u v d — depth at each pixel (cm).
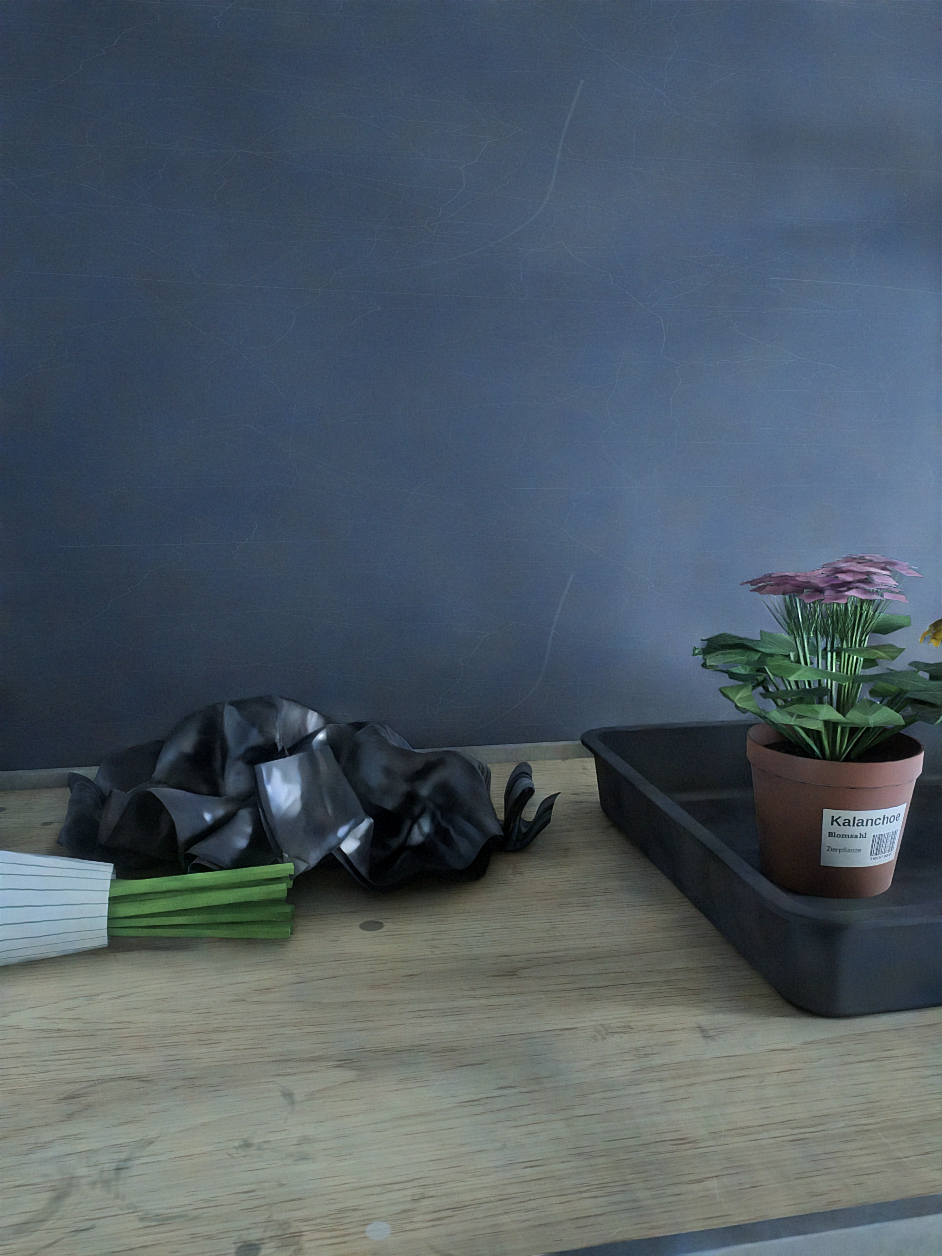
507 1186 37.8
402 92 82.0
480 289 85.6
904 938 47.9
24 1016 48.7
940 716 59.6
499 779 83.3
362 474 86.1
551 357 87.7
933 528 97.4
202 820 57.1
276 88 80.1
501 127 83.9
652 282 88.4
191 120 79.3
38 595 82.5
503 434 87.9
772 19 86.9
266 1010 49.4
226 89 79.4
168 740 68.9
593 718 93.6
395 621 88.6
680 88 86.2
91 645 83.9
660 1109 42.2
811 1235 33.9
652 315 88.8
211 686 86.4
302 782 58.8
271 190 81.2
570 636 92.0
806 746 63.5
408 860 62.7
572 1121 41.4
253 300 82.2
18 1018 48.6
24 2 75.8
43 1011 49.2
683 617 93.8
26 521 81.5
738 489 92.9
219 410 83.0
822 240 90.8
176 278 80.8
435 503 87.7
